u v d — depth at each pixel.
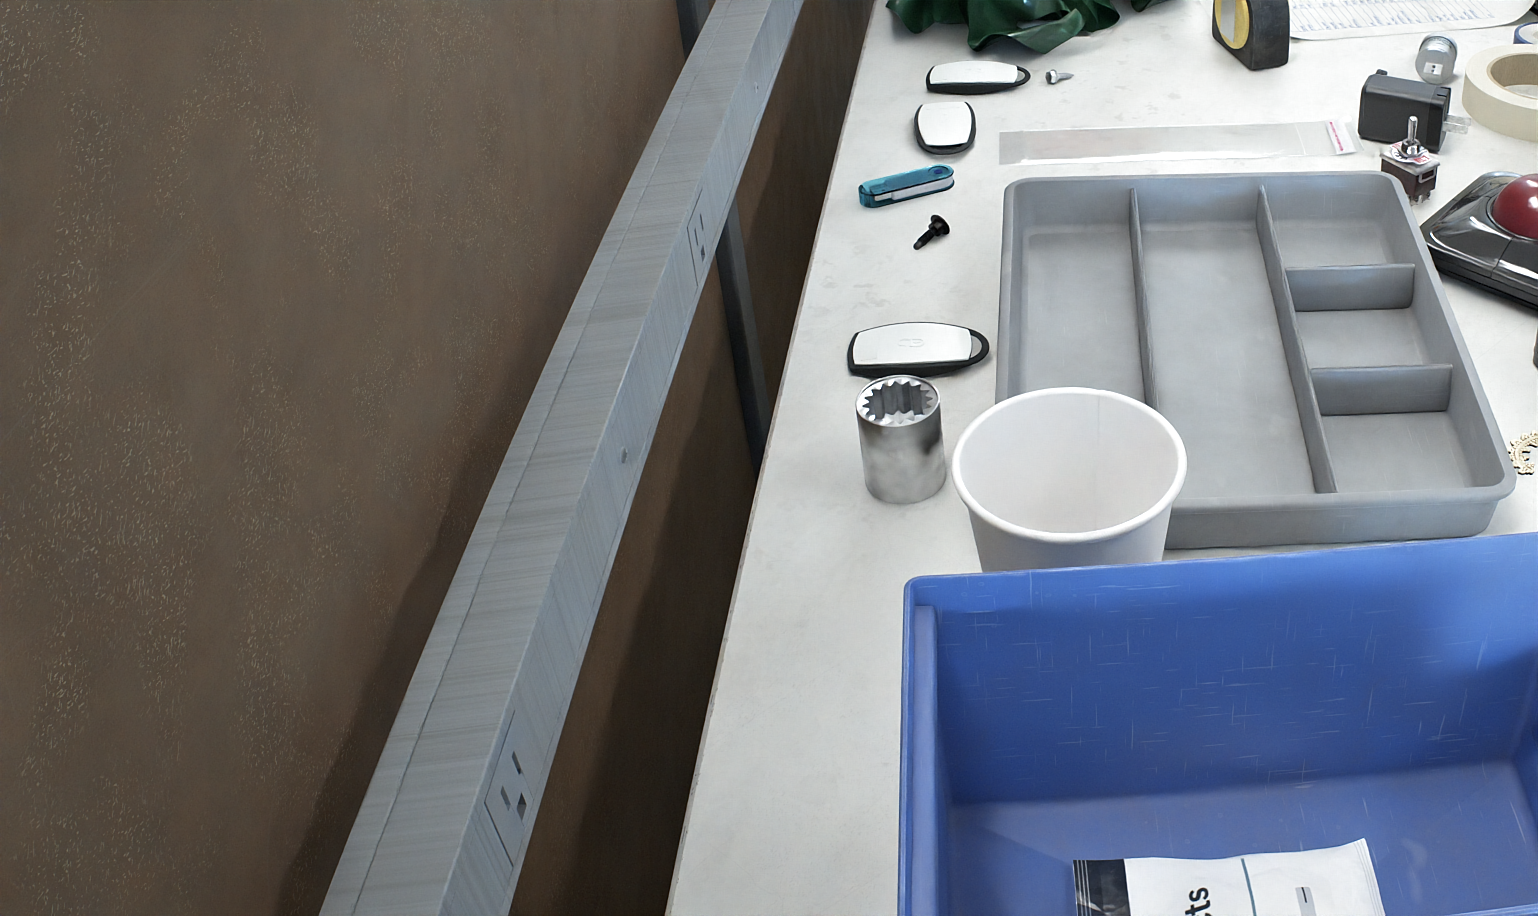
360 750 0.437
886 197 0.953
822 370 0.805
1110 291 0.860
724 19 0.807
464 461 0.539
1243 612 0.513
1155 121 1.044
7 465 0.279
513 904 0.554
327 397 0.431
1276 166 0.987
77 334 0.306
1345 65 1.118
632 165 0.777
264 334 0.394
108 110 0.320
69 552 0.299
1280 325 0.820
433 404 0.512
